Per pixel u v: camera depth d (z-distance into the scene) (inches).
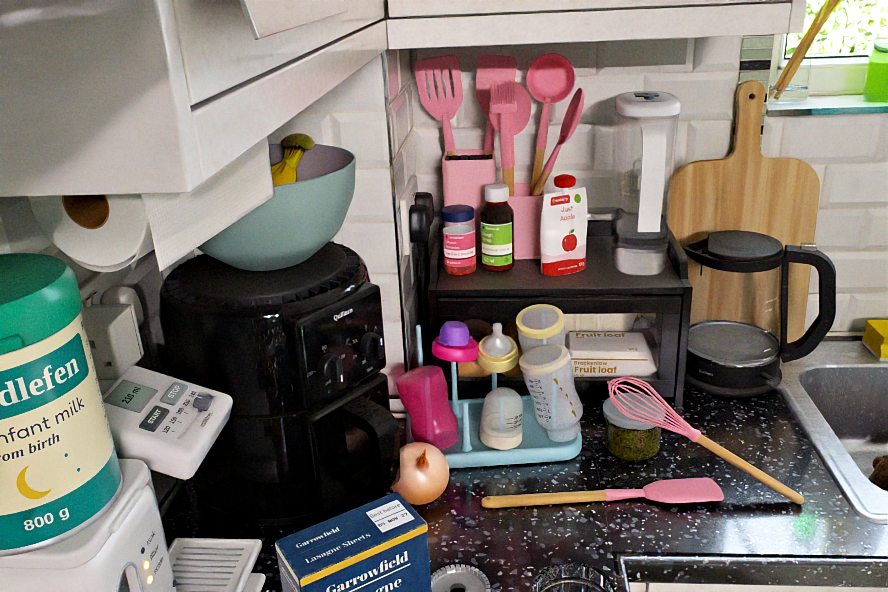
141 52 13.65
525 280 46.63
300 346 34.25
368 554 26.33
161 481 40.57
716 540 36.69
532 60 49.72
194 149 14.79
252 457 36.72
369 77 40.41
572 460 43.03
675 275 46.31
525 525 38.26
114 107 14.08
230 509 38.44
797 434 44.37
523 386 48.12
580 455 43.43
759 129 49.41
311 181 34.20
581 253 47.50
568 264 47.07
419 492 38.77
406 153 47.86
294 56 21.73
